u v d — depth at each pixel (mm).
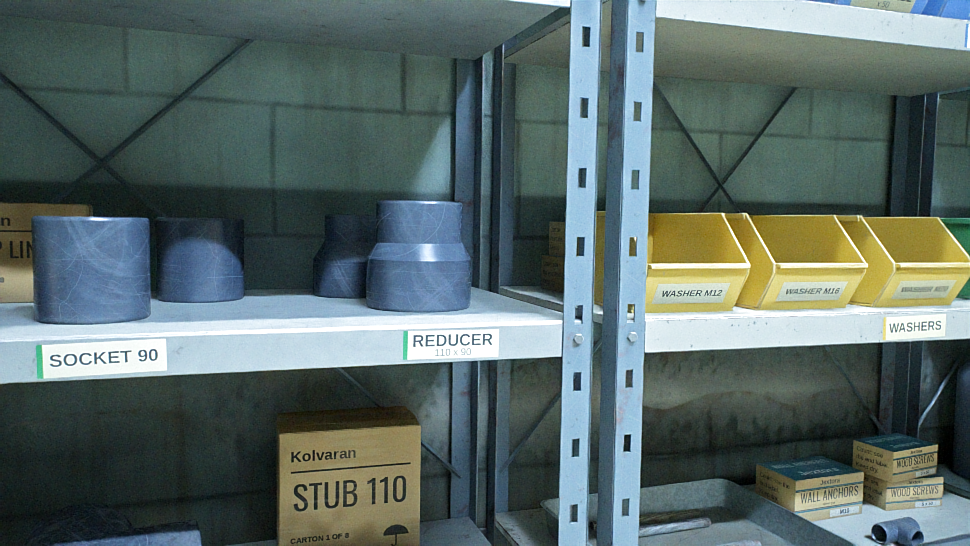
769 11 913
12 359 684
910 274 1038
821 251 1082
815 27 936
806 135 1492
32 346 688
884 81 1387
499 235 1251
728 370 1475
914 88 1454
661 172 1395
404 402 1270
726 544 1157
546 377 1351
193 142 1135
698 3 881
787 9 921
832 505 1326
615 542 898
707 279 938
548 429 1354
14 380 686
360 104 1210
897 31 977
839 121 1515
